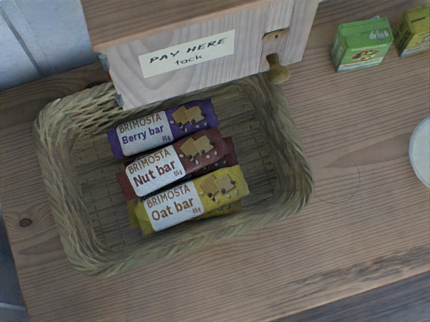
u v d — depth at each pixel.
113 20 0.617
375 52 0.952
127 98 0.773
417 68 1.008
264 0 0.621
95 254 0.926
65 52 0.964
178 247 0.888
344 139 0.987
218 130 0.984
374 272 0.951
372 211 0.968
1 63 0.935
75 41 0.941
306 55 1.011
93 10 0.619
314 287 0.948
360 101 0.998
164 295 0.946
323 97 0.999
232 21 0.659
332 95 1.000
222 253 0.957
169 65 0.717
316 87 1.002
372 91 1.001
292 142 0.918
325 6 1.026
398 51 1.004
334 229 0.963
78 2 0.843
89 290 0.947
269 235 0.961
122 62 0.676
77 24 0.896
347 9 1.026
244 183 0.945
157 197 0.933
